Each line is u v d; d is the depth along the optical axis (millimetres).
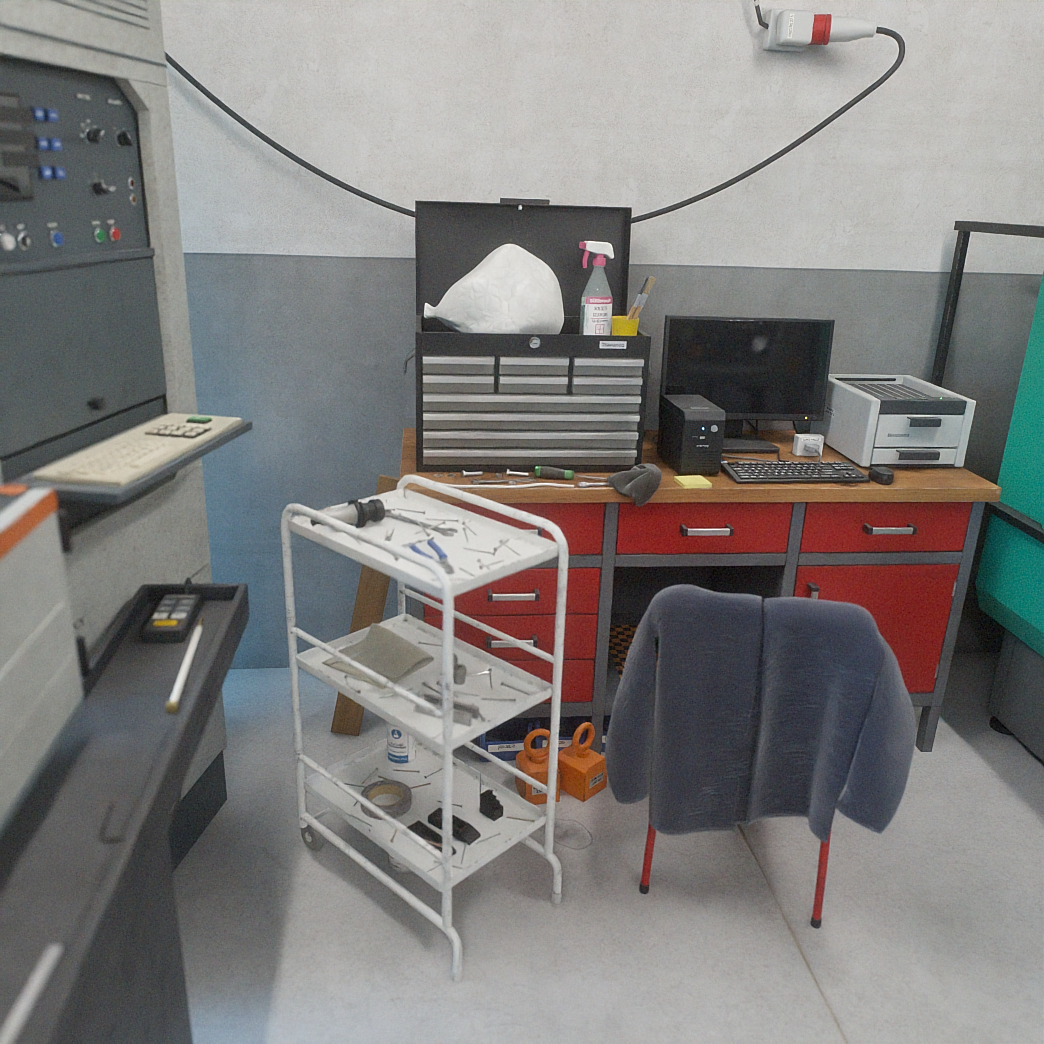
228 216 2651
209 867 2240
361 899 2157
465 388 2400
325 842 2339
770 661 1904
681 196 2762
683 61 2635
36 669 1224
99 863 1166
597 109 2655
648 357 2421
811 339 2722
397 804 2136
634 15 2581
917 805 2560
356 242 2711
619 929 2095
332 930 2065
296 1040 1798
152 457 1642
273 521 2978
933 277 2927
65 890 1120
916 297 2943
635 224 2776
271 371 2814
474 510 2390
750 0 2598
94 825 1233
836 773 1922
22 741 1180
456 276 2664
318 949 2013
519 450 2454
